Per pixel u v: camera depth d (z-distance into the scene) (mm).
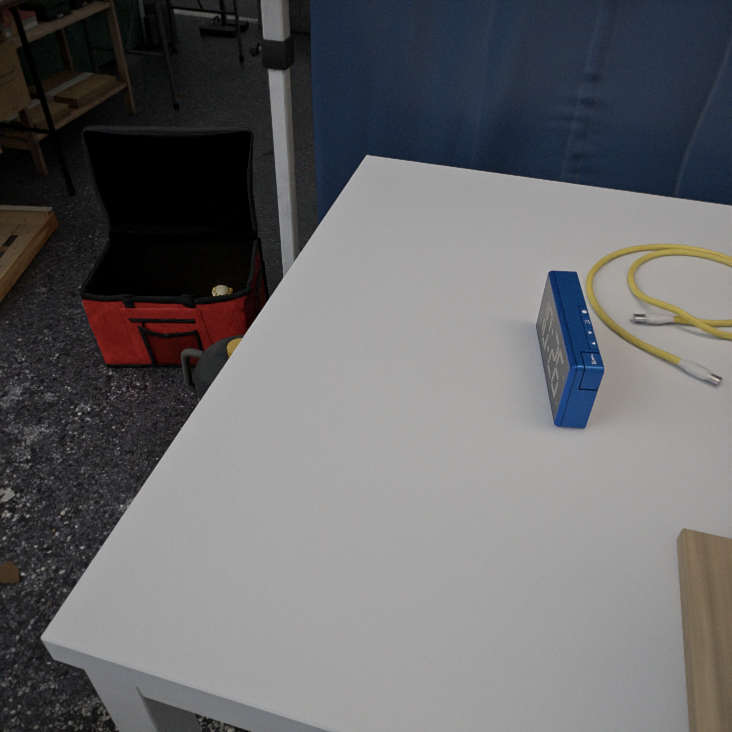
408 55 1089
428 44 1071
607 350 721
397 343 725
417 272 827
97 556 525
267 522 551
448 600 502
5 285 2274
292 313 761
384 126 1177
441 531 547
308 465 597
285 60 1148
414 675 460
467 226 912
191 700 469
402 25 1063
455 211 942
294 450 609
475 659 469
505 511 563
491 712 443
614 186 1128
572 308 648
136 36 4147
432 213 937
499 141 1135
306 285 803
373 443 617
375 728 434
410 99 1134
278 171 1294
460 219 926
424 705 445
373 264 839
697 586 495
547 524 554
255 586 508
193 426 630
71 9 3018
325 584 510
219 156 1933
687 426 639
